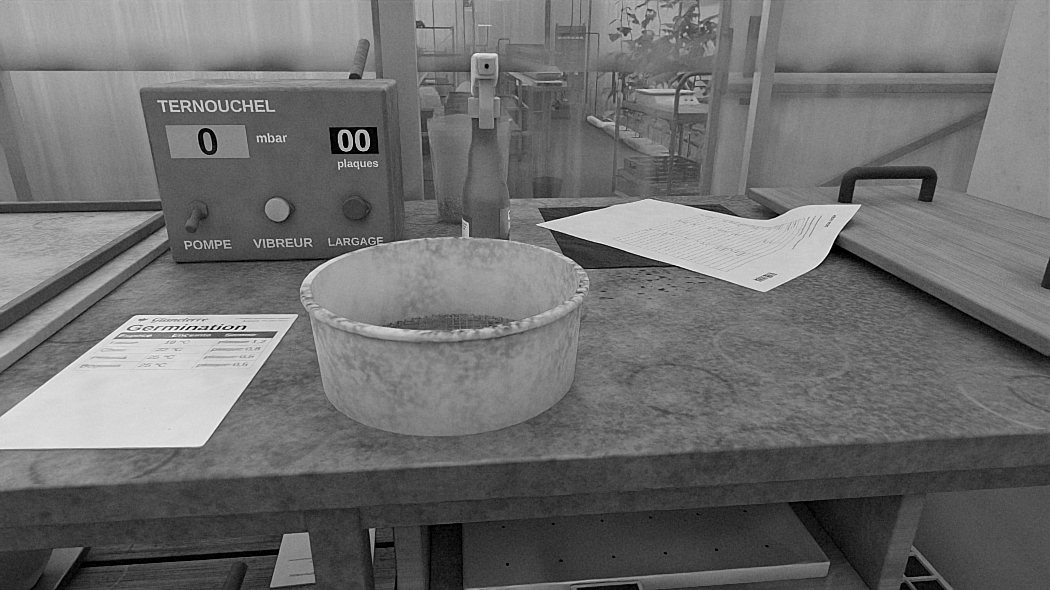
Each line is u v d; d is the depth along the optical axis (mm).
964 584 1131
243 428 426
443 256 574
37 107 2204
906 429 430
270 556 1025
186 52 2189
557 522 617
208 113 678
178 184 701
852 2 2315
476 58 614
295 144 698
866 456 422
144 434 417
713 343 550
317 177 713
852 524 572
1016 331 523
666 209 981
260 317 592
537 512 455
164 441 410
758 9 2292
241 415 440
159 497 381
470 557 574
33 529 419
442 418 413
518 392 423
